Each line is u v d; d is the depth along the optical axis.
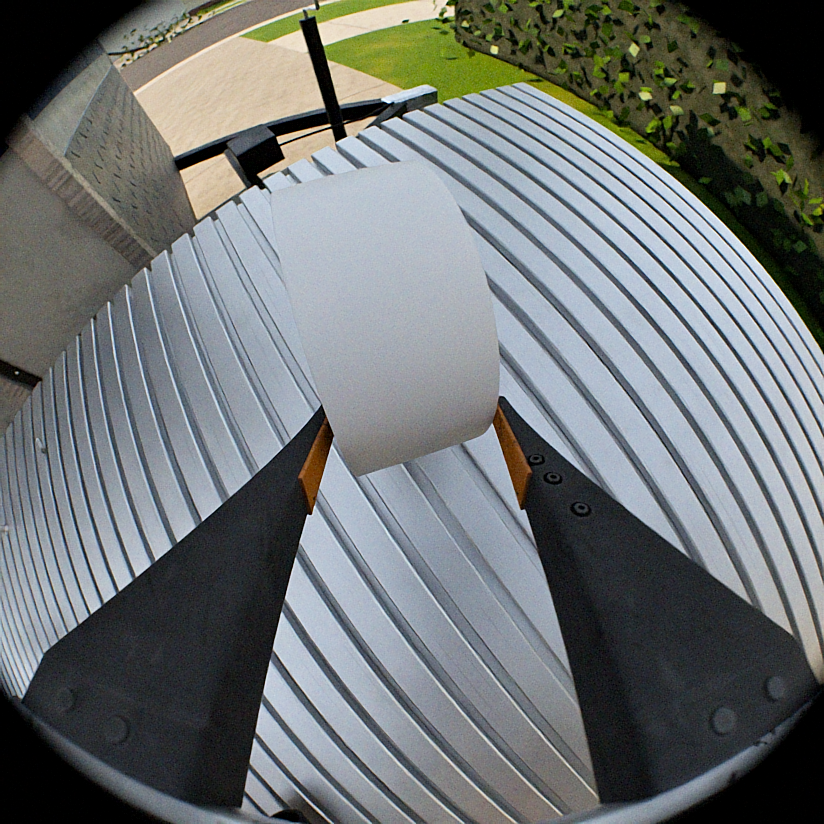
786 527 0.191
